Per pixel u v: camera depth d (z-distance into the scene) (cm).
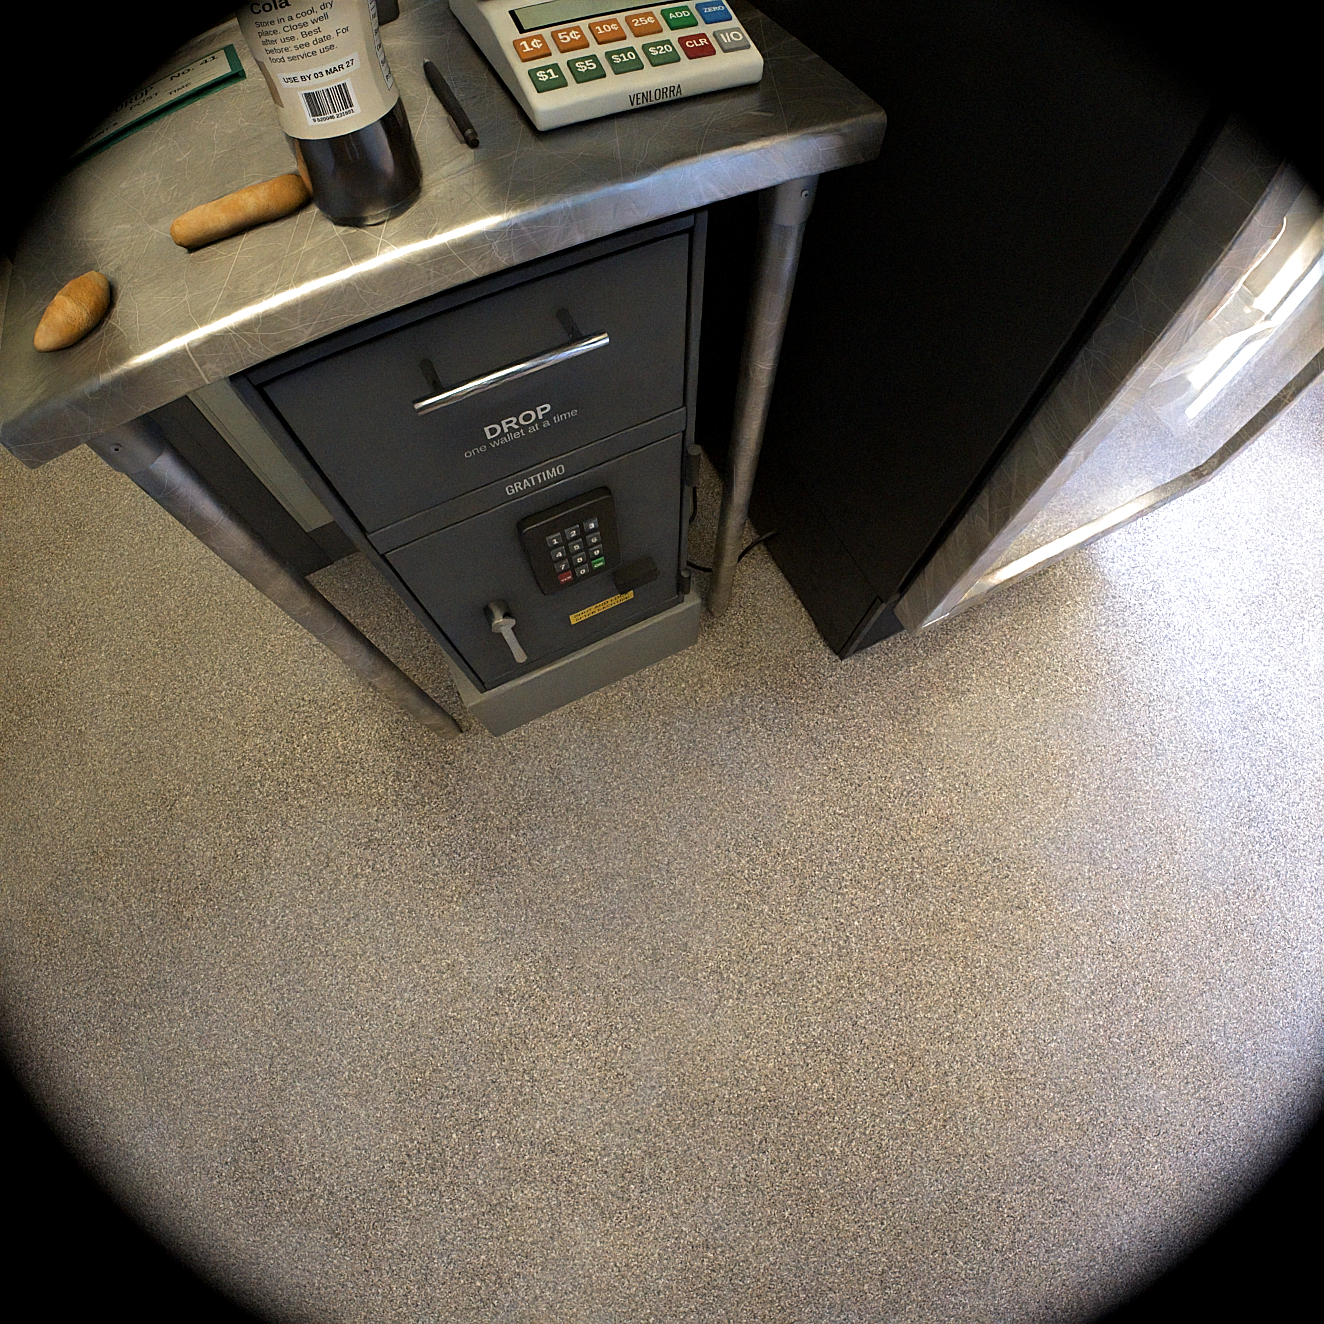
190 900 112.8
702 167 42.4
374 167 35.6
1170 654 133.3
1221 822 121.1
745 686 129.1
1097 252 46.8
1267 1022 107.8
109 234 39.7
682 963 111.8
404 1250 94.7
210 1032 105.2
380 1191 97.8
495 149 41.9
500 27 40.6
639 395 63.5
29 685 126.0
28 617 131.4
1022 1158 101.1
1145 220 42.3
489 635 90.9
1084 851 119.1
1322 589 139.9
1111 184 43.0
